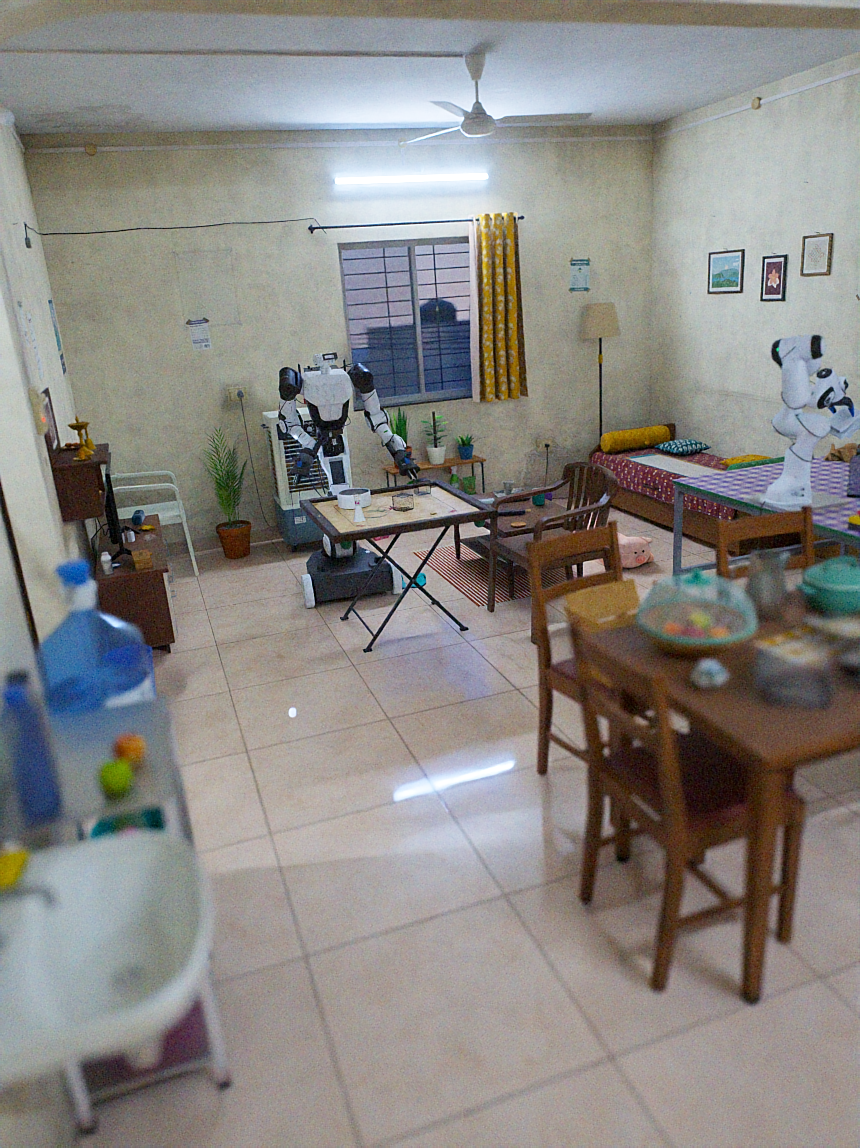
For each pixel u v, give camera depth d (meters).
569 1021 2.082
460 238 6.399
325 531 4.071
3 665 2.003
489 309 6.347
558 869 2.622
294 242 5.924
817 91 5.030
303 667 4.195
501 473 6.962
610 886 2.532
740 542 5.174
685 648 2.245
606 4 2.495
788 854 2.174
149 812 2.484
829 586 2.422
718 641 2.157
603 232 6.657
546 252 6.550
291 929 2.455
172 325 5.816
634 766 2.283
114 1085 1.886
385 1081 1.960
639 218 6.724
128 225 5.556
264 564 5.887
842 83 4.856
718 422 6.411
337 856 2.760
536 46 4.133
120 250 5.582
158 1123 1.899
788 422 3.680
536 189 6.383
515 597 4.904
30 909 1.432
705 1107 1.843
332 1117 1.883
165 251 5.671
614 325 6.567
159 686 4.103
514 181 6.311
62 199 5.391
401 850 2.766
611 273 6.779
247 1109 1.917
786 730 1.869
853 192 4.911
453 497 4.551
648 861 2.627
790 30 4.185
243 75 4.262
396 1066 1.996
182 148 5.520
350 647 4.391
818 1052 1.952
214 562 6.018
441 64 4.334
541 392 6.873
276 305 6.004
